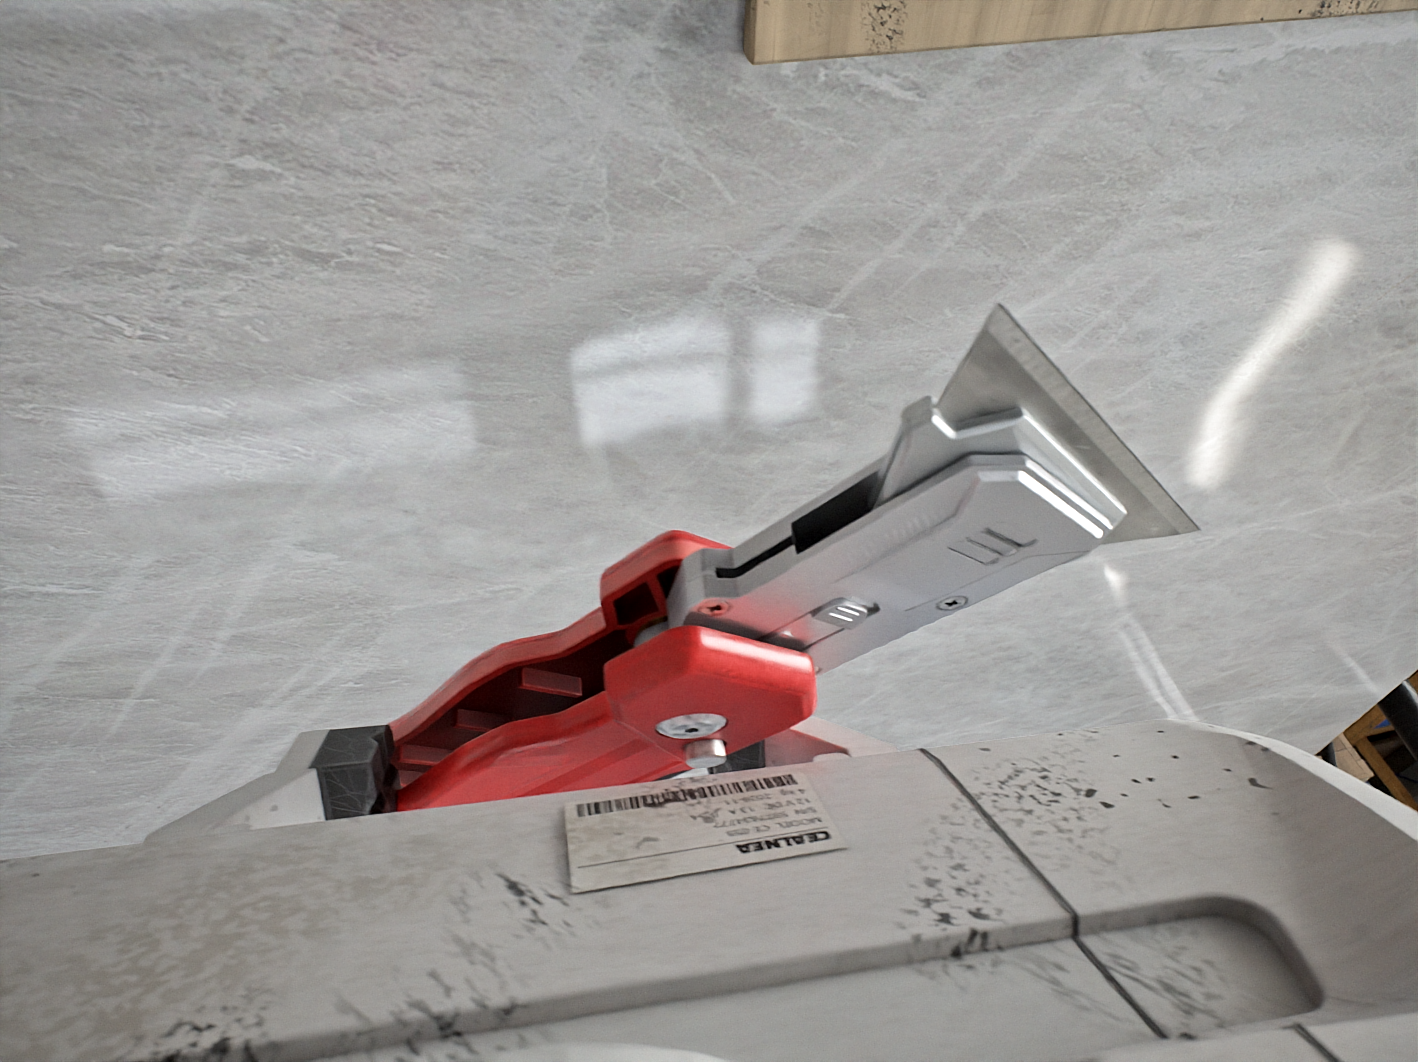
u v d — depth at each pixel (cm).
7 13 21.8
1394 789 375.4
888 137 30.2
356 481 35.8
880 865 9.8
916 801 11.0
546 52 25.5
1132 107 31.6
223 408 31.7
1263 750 11.6
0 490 32.0
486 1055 5.8
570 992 8.2
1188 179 34.7
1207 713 82.5
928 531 10.2
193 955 8.8
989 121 30.6
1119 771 11.5
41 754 44.1
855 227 32.6
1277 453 51.4
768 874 9.7
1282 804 10.5
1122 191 34.3
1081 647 64.7
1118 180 33.9
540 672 15.4
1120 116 31.8
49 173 24.7
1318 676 82.4
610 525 41.7
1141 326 40.4
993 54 28.9
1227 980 8.4
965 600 12.1
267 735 47.7
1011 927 8.9
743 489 42.1
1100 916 9.0
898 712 65.4
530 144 27.4
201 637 40.6
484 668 14.6
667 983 8.3
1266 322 42.3
